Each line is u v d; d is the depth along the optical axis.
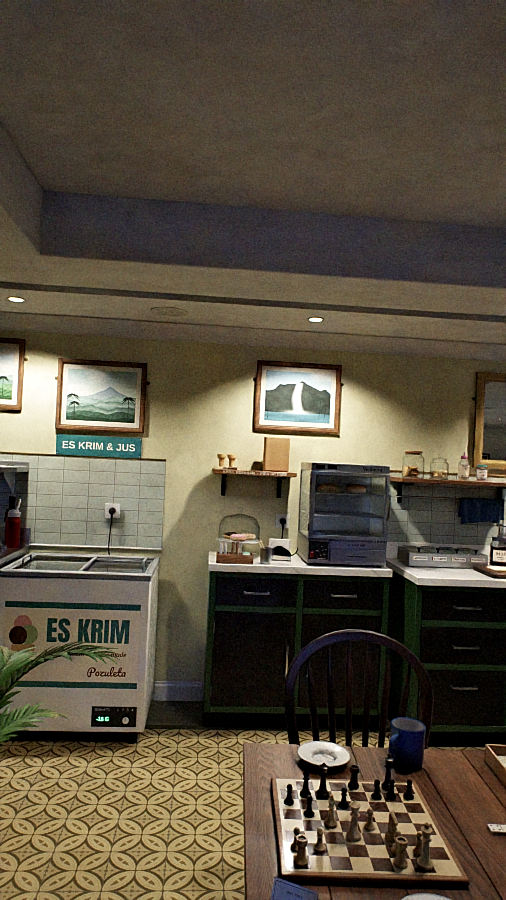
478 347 3.797
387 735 3.334
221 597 3.291
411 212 2.527
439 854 1.102
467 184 2.257
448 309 3.019
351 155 2.087
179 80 1.718
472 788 1.365
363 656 3.350
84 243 2.499
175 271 2.615
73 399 3.642
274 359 3.745
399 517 3.797
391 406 3.801
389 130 1.921
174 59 1.628
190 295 3.109
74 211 2.497
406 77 1.657
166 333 3.672
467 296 2.779
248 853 1.101
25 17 1.497
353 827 1.134
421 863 1.061
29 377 3.629
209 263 2.539
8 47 1.612
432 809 1.272
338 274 2.581
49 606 3.034
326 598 3.336
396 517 3.796
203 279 2.712
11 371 3.614
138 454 3.668
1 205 2.018
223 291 2.890
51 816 2.447
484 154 2.039
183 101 1.818
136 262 2.520
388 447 3.798
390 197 2.397
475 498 3.767
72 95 1.815
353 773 1.310
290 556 3.459
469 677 3.191
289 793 1.242
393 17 1.439
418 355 3.807
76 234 2.497
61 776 2.752
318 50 1.566
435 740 3.225
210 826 2.431
